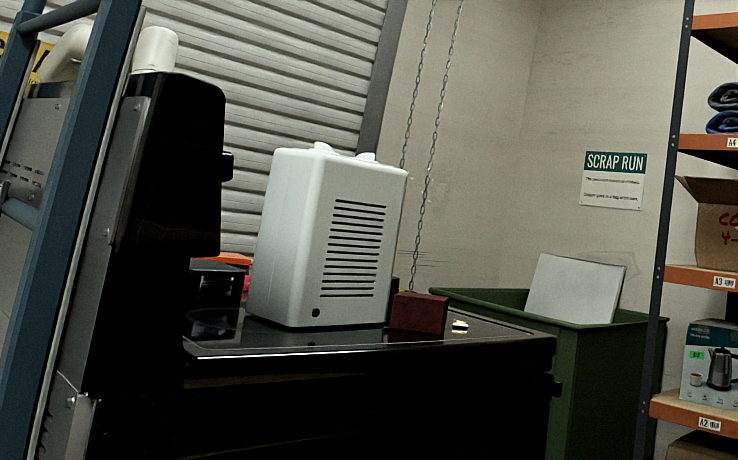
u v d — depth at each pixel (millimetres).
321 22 2374
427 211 2855
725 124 2225
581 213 3065
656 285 2082
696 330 2074
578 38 3363
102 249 517
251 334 687
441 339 866
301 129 2288
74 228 534
